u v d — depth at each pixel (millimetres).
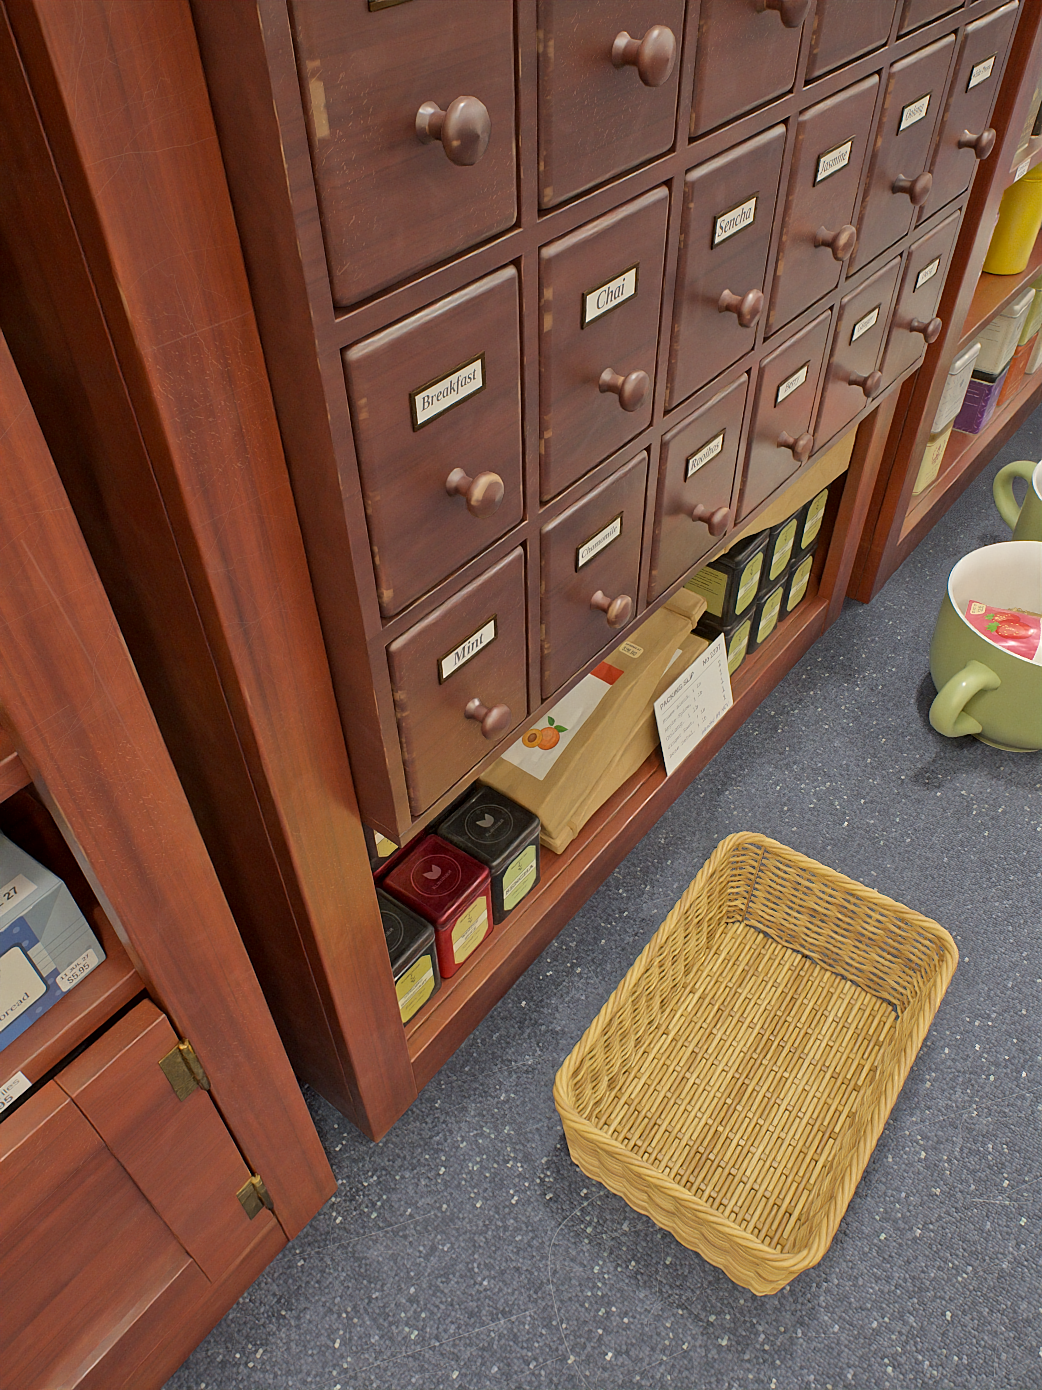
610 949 1029
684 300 607
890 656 1330
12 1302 583
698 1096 914
